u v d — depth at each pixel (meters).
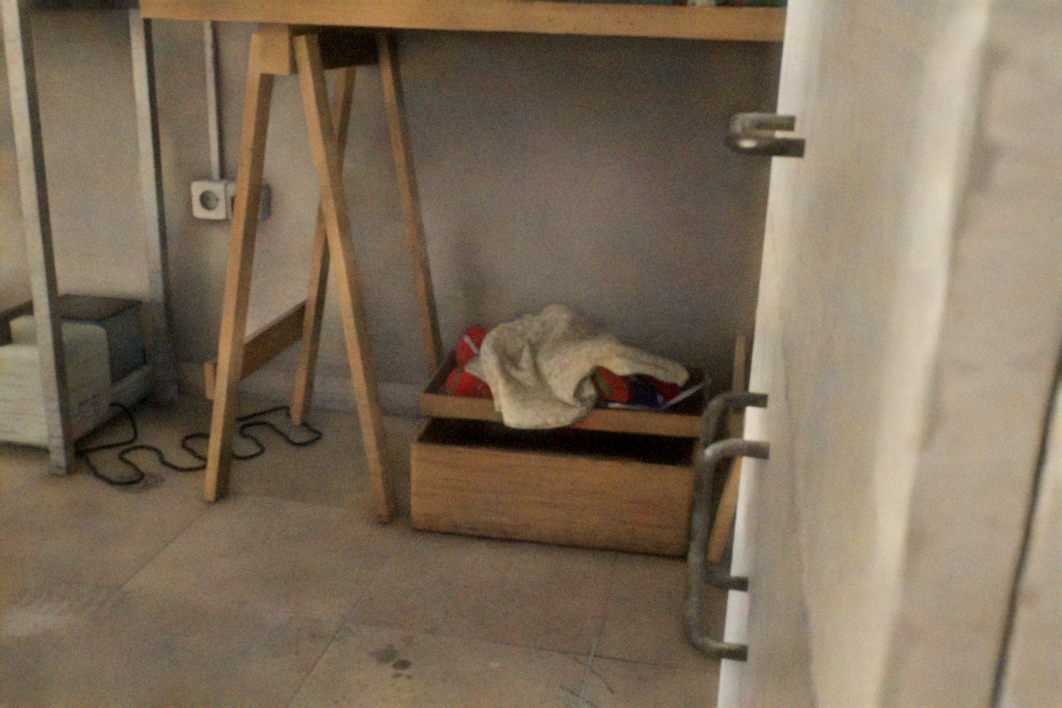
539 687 1.337
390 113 1.909
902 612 0.175
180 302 2.217
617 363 1.722
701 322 2.019
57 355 1.817
